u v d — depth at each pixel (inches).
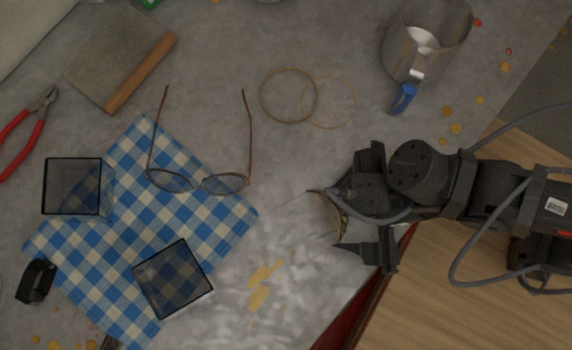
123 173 34.72
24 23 34.00
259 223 34.39
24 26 34.20
